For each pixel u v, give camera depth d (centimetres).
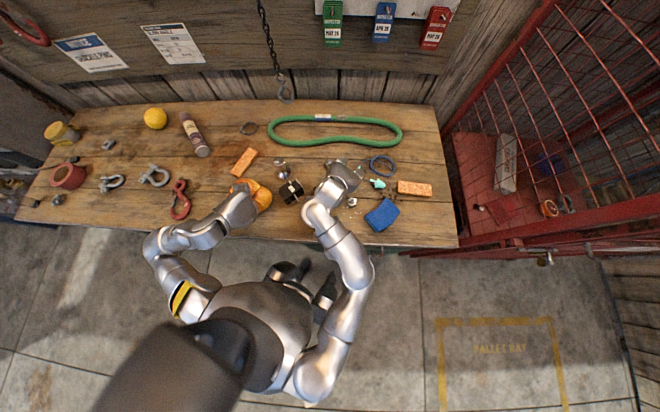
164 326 14.5
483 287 131.1
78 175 61.6
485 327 122.4
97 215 58.9
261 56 56.0
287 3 42.6
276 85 69.8
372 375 115.2
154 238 35.7
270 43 48.4
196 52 54.3
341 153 64.8
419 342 120.9
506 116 75.2
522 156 77.8
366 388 112.8
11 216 115.7
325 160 64.0
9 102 59.8
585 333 117.7
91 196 61.4
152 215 58.6
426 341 121.0
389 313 127.4
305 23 46.9
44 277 136.2
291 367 27.1
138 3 41.3
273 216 57.9
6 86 58.5
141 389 11.1
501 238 50.7
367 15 43.3
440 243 54.4
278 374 26.3
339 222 33.5
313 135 67.5
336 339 28.0
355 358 118.8
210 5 42.8
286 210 58.5
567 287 128.7
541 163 74.1
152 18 44.8
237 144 66.9
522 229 44.3
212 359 13.7
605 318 120.1
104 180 60.9
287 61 57.5
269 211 58.4
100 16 43.2
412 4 40.3
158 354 12.7
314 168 63.1
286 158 64.6
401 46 51.1
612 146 83.7
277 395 112.1
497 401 107.4
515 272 133.7
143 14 43.7
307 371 26.1
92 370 115.0
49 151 73.5
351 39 50.3
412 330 123.5
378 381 114.0
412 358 117.9
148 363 12.1
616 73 48.2
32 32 44.9
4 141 59.7
